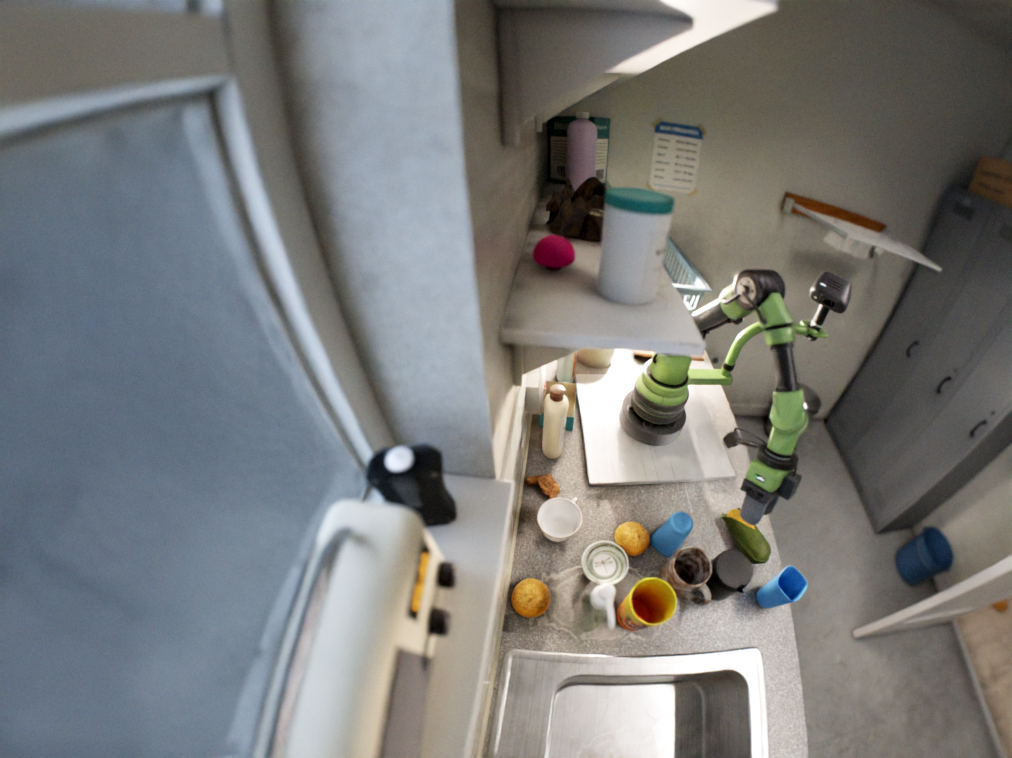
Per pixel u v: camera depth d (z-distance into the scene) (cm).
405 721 17.7
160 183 12.2
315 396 30.2
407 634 20.9
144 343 13.3
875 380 142.1
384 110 17.8
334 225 23.9
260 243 20.7
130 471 12.4
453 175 20.6
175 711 10.7
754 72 83.3
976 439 69.1
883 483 126.7
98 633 8.0
